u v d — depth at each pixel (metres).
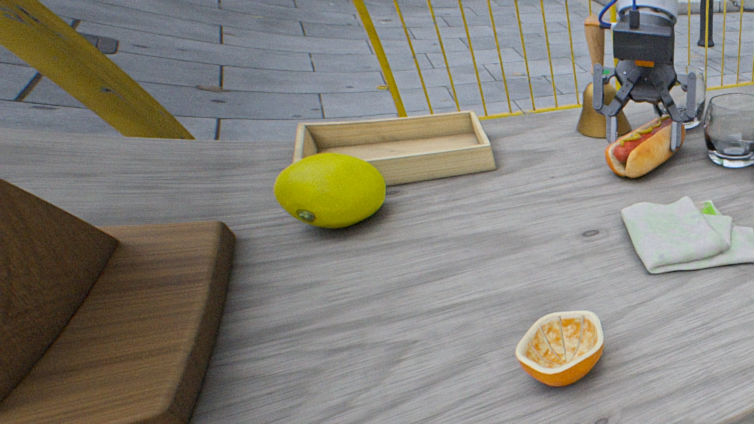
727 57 4.195
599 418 0.386
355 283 0.494
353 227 0.569
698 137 0.835
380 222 0.580
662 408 0.396
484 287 0.500
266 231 0.553
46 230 0.446
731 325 0.476
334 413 0.378
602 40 0.756
